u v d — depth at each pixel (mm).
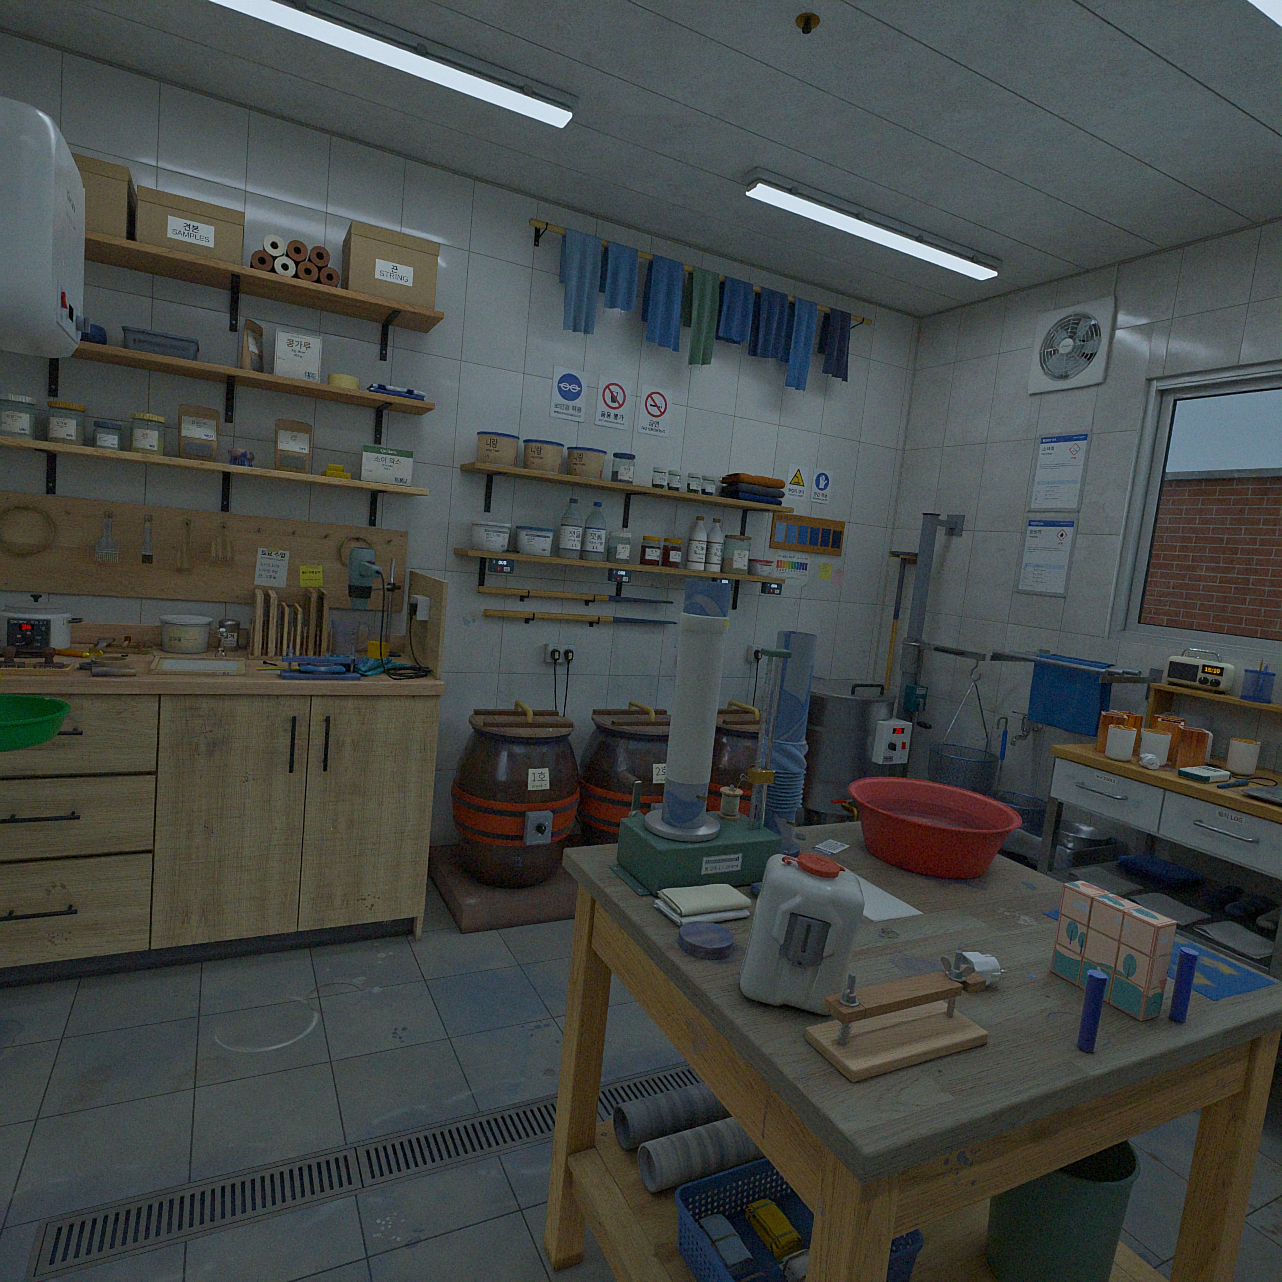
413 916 2609
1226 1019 1098
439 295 2954
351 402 2823
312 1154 1716
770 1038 948
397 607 3022
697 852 1323
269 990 2290
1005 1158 941
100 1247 1478
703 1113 1544
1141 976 1070
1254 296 2706
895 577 4101
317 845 2438
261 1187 1647
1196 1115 2150
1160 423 3033
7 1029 2013
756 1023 975
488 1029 2212
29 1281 1379
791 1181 923
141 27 2227
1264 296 2680
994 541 3581
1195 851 2796
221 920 2342
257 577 2788
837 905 979
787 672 1507
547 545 3113
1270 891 2593
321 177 2726
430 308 2711
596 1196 1384
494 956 2599
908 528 4036
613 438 3351
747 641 3810
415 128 2635
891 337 3958
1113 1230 1217
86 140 2426
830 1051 911
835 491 3929
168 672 2244
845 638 4089
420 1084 1966
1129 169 2444
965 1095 879
